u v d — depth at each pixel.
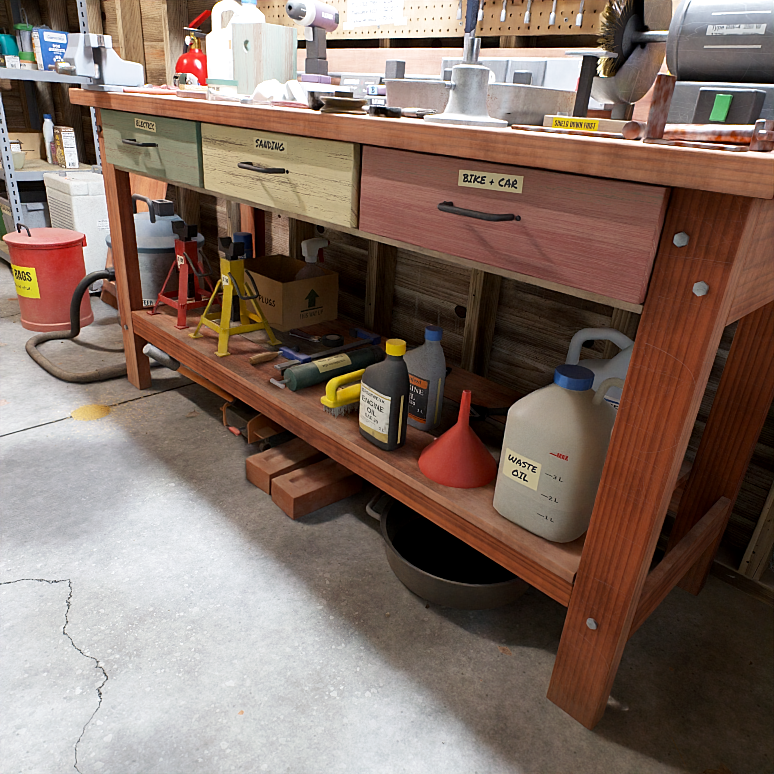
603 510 0.890
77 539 1.365
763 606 1.315
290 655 1.120
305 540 1.412
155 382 2.111
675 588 1.348
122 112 1.585
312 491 1.481
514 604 1.272
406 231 0.996
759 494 1.358
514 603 1.275
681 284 0.733
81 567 1.288
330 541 1.415
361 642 1.157
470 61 0.872
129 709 1.003
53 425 1.805
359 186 1.077
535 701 1.066
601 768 0.964
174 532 1.408
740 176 0.616
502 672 1.117
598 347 1.546
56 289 2.406
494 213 0.870
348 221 1.088
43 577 1.255
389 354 1.182
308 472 1.553
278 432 1.803
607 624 0.938
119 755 0.933
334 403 1.360
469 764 0.956
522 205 0.835
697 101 0.795
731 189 0.625
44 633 1.129
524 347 1.701
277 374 1.566
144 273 2.200
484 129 0.810
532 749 0.986
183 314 1.823
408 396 1.225
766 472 1.338
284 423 1.455
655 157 0.668
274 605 1.227
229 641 1.140
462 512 1.100
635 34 0.918
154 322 1.850
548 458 0.968
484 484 1.167
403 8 1.552
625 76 0.917
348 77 1.509
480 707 1.048
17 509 1.446
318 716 1.014
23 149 3.202
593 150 0.714
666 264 0.739
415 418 1.338
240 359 1.638
